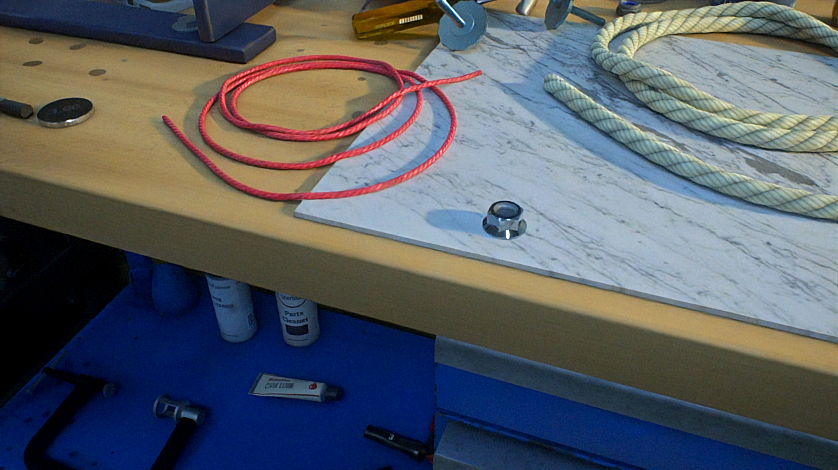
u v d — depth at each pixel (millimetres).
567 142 386
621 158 373
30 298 1294
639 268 302
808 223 326
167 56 490
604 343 292
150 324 1255
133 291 1256
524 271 306
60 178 368
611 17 541
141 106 431
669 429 362
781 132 372
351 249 319
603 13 548
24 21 528
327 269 328
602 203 341
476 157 375
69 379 1130
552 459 402
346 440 1058
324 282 334
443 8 456
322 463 1026
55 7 538
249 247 339
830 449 294
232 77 450
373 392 1130
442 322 321
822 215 324
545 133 394
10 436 1065
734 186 337
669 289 292
